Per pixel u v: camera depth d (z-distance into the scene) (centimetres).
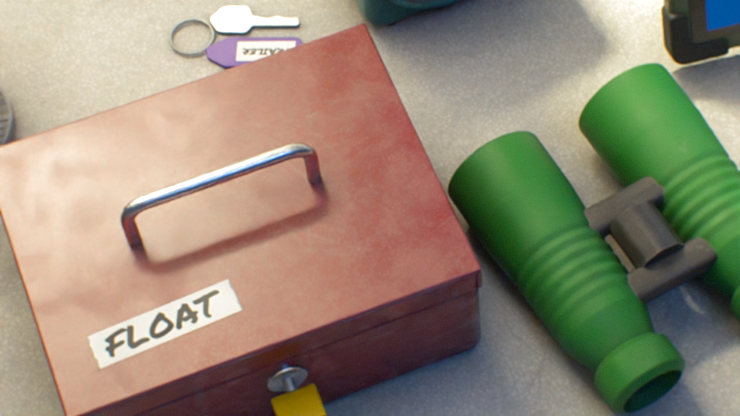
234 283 89.4
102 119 94.7
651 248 92.7
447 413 94.0
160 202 88.6
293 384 90.0
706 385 93.9
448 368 95.3
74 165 93.4
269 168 92.6
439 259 89.3
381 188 91.6
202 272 89.8
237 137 93.7
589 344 91.6
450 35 106.0
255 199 91.7
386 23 105.6
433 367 95.4
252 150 93.2
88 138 94.2
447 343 93.7
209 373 87.5
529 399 94.1
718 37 101.8
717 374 94.2
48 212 92.1
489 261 98.3
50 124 104.6
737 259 93.0
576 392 94.2
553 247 92.8
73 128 94.5
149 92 105.3
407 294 88.5
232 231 90.9
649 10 106.0
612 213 94.5
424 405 94.3
